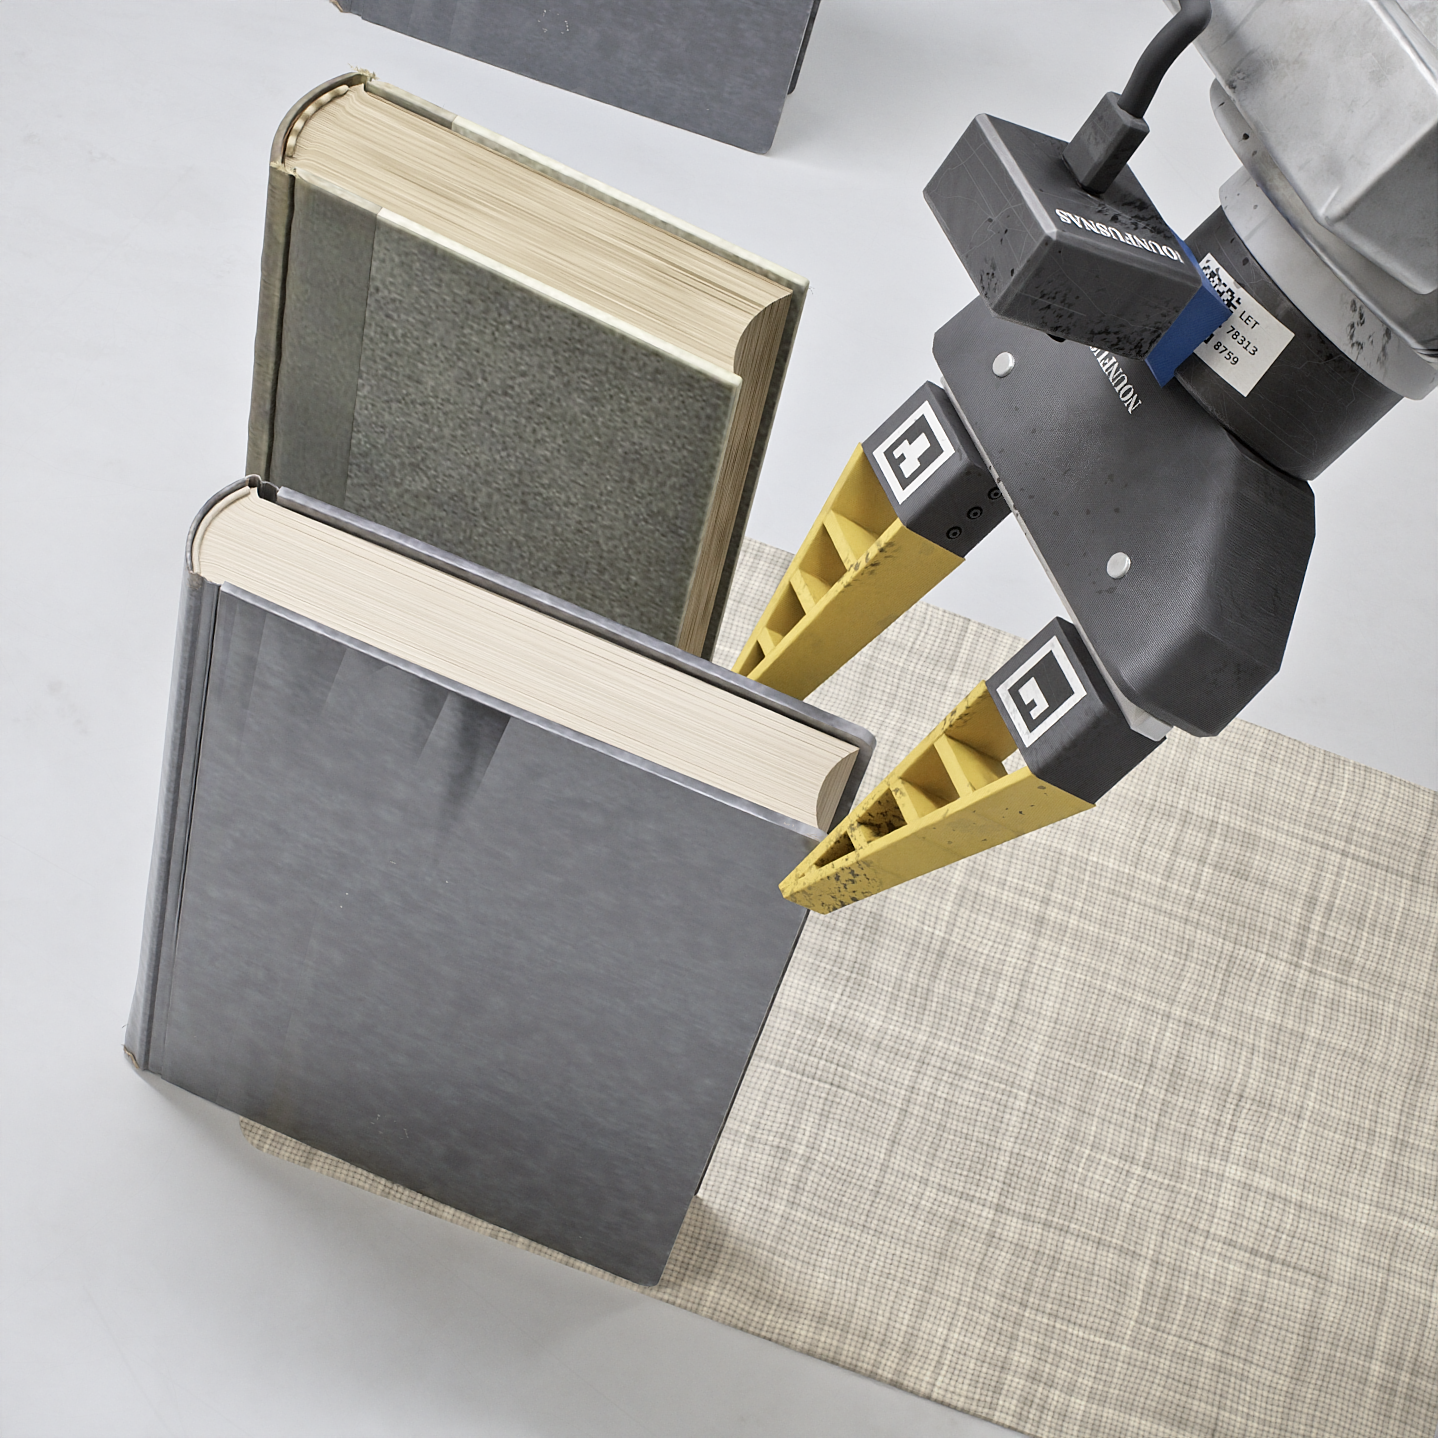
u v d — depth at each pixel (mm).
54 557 1113
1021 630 1165
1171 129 1307
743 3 1209
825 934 1085
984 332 819
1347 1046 1096
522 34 1248
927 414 832
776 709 840
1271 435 763
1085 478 783
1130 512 771
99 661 1095
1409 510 1225
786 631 855
